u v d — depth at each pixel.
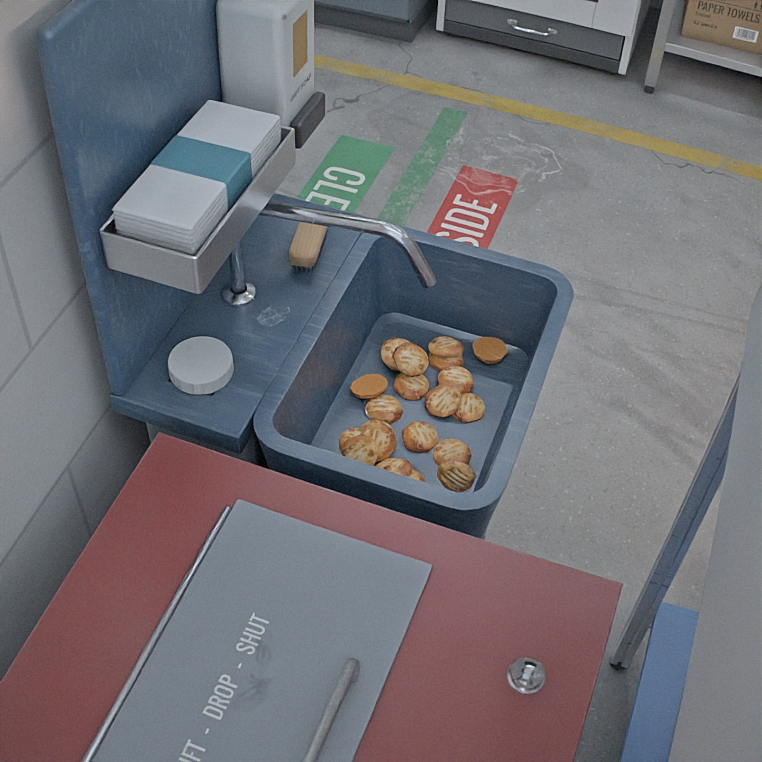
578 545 2.123
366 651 0.968
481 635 0.989
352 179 2.901
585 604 1.015
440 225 2.782
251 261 1.359
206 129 1.100
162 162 1.058
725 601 0.868
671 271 2.701
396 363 1.385
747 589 0.790
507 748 0.912
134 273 1.046
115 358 1.146
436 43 3.426
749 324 1.246
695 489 1.490
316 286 1.332
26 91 0.911
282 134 1.156
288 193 2.850
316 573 1.023
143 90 1.021
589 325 2.552
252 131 1.100
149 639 0.964
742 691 0.692
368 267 1.395
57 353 1.113
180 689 0.933
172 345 1.254
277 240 1.388
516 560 1.047
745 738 0.637
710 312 2.603
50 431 1.146
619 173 2.979
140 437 1.392
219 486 1.094
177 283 1.033
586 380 2.430
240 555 1.033
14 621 1.180
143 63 1.003
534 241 2.755
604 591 1.025
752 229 2.839
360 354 1.433
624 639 1.845
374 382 1.387
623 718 1.867
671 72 3.384
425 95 3.206
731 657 0.767
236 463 1.115
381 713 0.931
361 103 3.161
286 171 1.160
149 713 0.915
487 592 1.021
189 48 1.086
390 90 3.217
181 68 1.084
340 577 1.021
